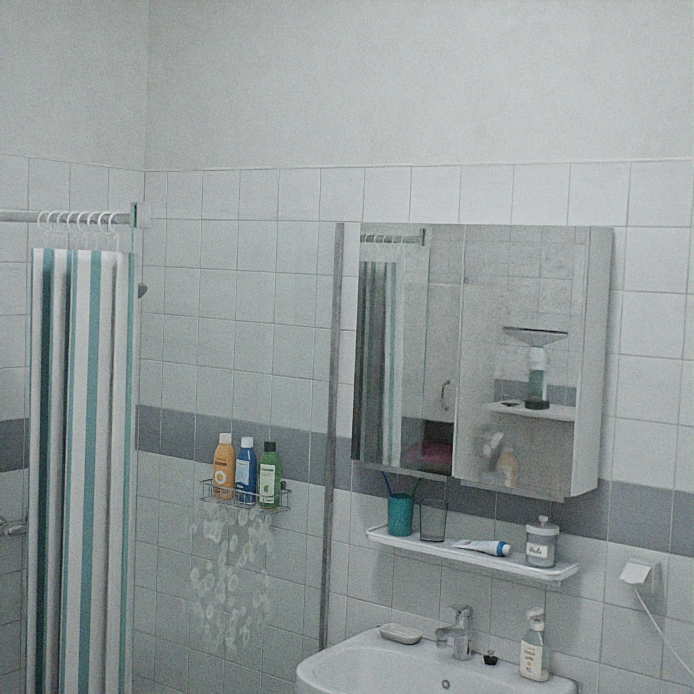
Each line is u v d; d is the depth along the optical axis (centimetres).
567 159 257.3
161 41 334.0
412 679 271.8
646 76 245.2
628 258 248.9
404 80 283.0
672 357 243.9
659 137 244.1
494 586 273.1
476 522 275.4
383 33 286.2
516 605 269.7
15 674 314.1
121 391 243.2
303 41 301.8
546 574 249.3
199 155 326.8
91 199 323.0
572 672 261.6
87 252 237.5
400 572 289.7
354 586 298.9
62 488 246.0
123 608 239.1
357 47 291.2
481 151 270.6
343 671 273.4
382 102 287.3
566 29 256.0
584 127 254.4
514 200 265.2
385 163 287.6
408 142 283.1
